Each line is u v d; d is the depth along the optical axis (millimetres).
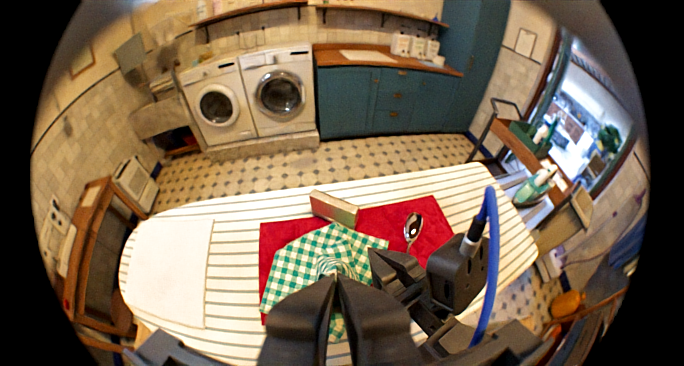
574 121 2922
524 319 209
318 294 75
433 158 1844
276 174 1618
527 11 656
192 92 1158
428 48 1643
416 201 401
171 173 1567
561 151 2428
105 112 650
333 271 122
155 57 1083
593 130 2080
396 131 2076
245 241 320
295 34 1500
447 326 107
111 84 647
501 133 685
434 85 1598
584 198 336
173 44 1099
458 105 1835
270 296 249
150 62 1086
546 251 427
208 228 326
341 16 1437
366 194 415
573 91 2703
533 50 847
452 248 96
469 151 1981
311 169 1674
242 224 346
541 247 459
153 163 1476
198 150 1854
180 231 309
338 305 246
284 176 1604
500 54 1292
